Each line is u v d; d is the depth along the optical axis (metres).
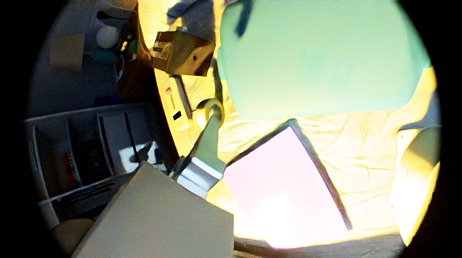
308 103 0.152
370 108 0.117
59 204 0.596
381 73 0.095
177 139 0.371
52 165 0.730
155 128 1.329
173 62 0.204
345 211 0.179
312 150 0.203
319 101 0.144
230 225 0.052
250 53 0.171
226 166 0.297
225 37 0.186
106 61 0.585
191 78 0.306
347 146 0.172
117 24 0.558
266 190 0.246
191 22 0.278
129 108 1.233
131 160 1.128
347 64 0.114
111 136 1.032
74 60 0.403
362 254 0.156
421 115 0.095
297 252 0.239
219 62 0.226
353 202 0.171
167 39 0.195
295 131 0.213
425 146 0.077
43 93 0.542
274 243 0.256
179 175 0.058
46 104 0.645
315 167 0.194
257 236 0.291
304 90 0.149
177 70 0.218
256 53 0.167
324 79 0.133
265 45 0.159
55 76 0.531
